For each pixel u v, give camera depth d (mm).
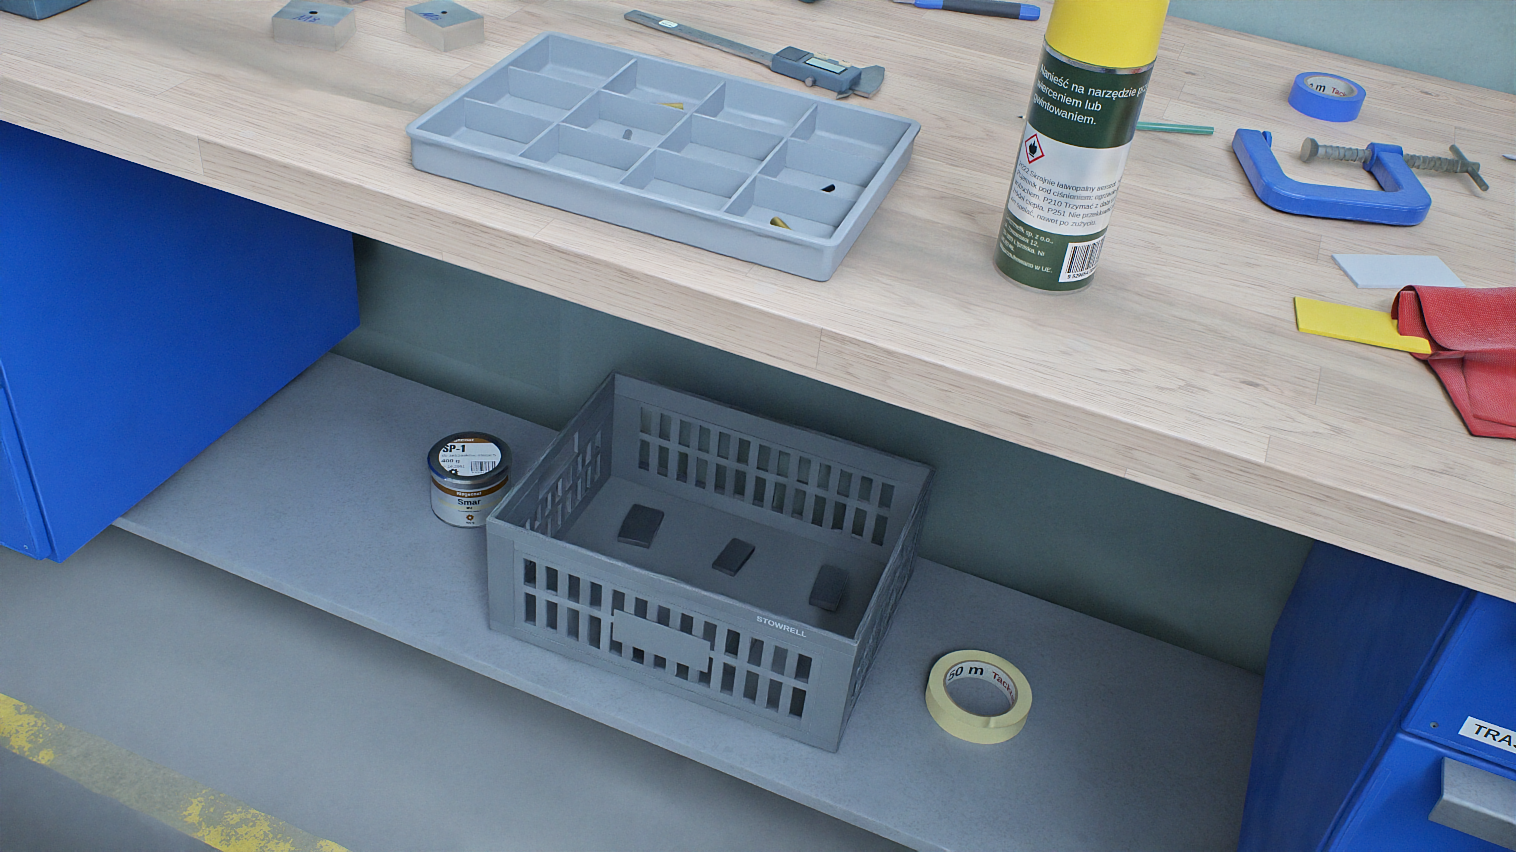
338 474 1707
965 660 1521
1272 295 905
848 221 869
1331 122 1141
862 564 1648
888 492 1776
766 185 916
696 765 1653
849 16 1230
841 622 1568
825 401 1736
